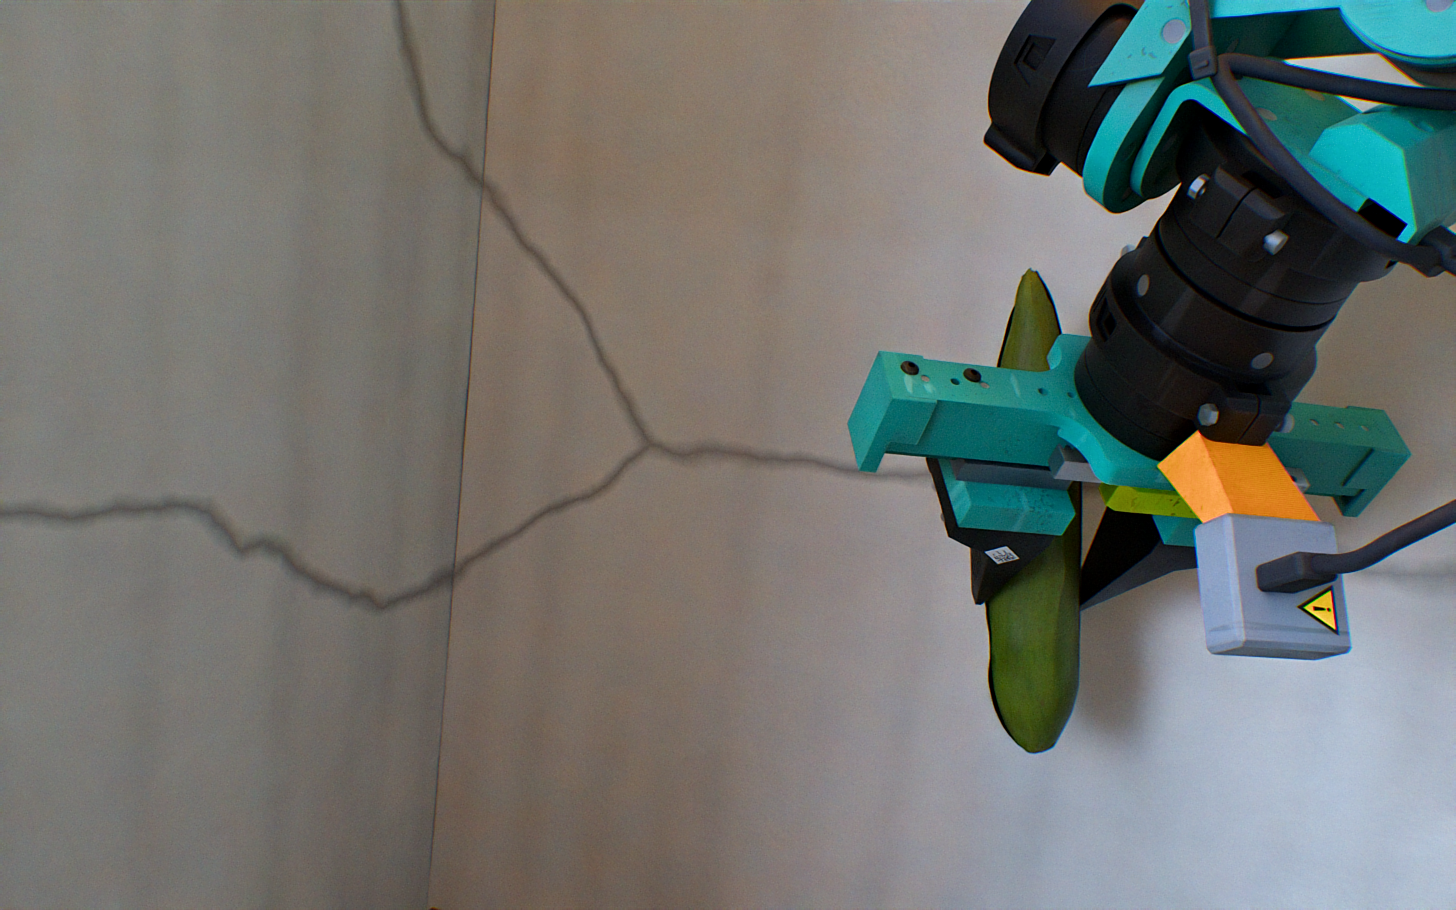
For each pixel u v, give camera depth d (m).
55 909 0.433
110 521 0.426
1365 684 0.508
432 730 0.645
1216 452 0.379
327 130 0.492
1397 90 0.334
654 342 0.583
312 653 0.541
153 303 0.427
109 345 0.412
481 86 0.585
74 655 0.422
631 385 0.590
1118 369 0.393
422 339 0.576
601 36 0.570
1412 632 0.499
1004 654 0.486
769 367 0.567
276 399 0.492
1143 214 0.508
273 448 0.495
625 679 0.614
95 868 0.447
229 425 0.470
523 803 0.643
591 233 0.585
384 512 0.572
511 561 0.625
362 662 0.577
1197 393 0.381
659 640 0.605
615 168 0.577
